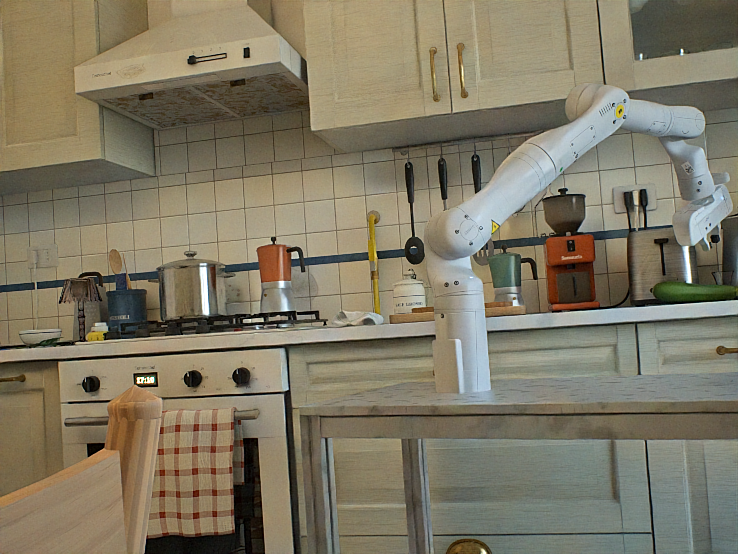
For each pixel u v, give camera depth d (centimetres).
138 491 36.9
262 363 188.6
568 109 159.6
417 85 213.1
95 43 235.5
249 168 257.1
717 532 168.0
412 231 237.5
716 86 200.3
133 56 215.7
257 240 255.6
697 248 224.7
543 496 177.2
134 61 214.6
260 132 256.7
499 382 156.4
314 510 135.1
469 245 140.7
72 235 271.3
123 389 196.8
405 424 127.0
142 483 37.1
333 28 219.2
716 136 224.6
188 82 215.6
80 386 199.6
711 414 105.7
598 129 153.3
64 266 271.6
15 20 242.5
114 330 209.3
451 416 123.4
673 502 170.2
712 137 224.8
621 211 229.0
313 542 134.5
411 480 168.7
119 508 35.9
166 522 186.4
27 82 240.6
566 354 177.0
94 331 236.4
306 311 234.1
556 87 203.8
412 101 212.5
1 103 242.5
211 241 259.3
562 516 175.4
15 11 242.6
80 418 193.0
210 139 260.7
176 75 211.5
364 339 189.4
